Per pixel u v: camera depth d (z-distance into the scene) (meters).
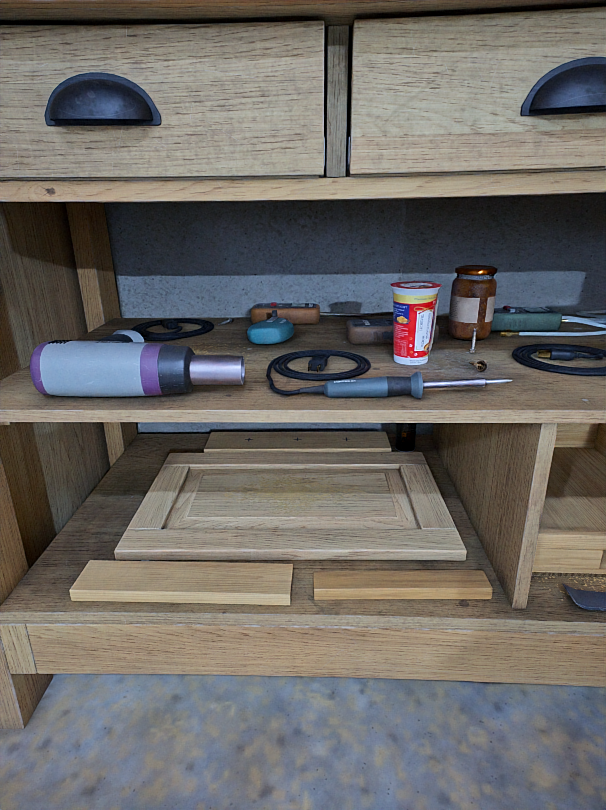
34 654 0.726
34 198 0.510
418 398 0.619
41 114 0.474
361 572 0.733
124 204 1.080
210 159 0.482
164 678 0.854
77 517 0.908
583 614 0.684
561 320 0.926
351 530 0.826
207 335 0.937
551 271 1.096
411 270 1.105
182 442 1.185
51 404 0.621
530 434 0.629
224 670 0.725
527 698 0.814
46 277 0.927
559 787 0.696
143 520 0.861
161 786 0.701
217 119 0.470
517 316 0.913
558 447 1.118
